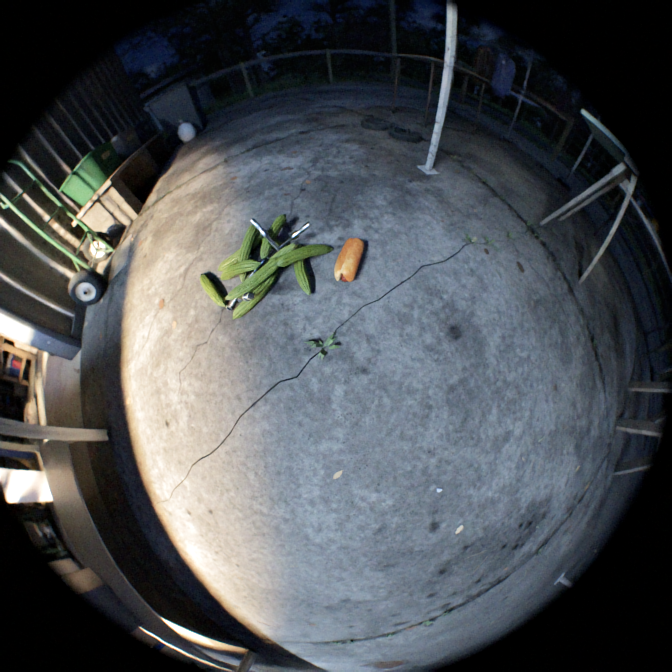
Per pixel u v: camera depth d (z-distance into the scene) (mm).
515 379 410
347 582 280
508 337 449
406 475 388
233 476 428
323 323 529
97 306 738
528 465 312
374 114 1114
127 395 535
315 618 202
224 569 308
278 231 585
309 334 524
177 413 496
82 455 461
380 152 798
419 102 1483
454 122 1109
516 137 1243
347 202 666
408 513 350
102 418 517
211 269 640
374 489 387
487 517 289
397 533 332
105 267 855
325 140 904
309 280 545
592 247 478
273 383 496
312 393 478
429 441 407
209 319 577
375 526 350
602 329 341
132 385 544
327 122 1059
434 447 400
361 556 317
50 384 675
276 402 481
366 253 582
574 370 355
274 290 577
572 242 513
